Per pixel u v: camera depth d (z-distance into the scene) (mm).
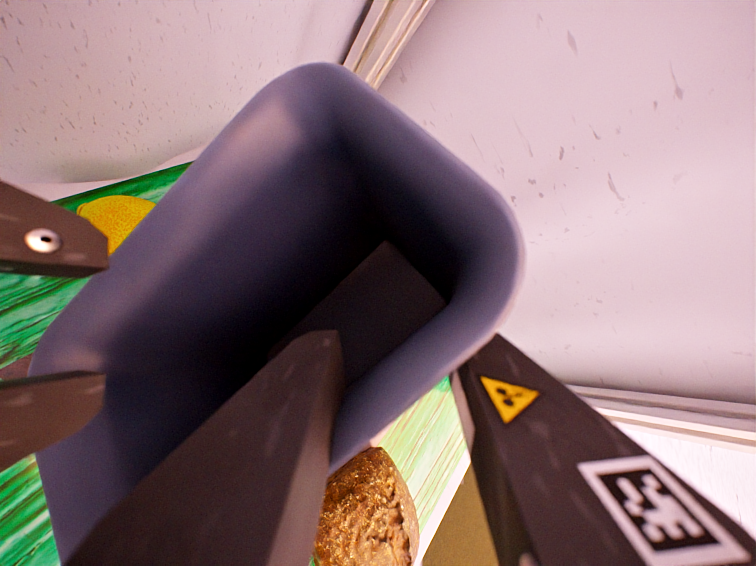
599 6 227
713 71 210
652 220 287
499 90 304
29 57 168
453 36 299
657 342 342
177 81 251
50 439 70
